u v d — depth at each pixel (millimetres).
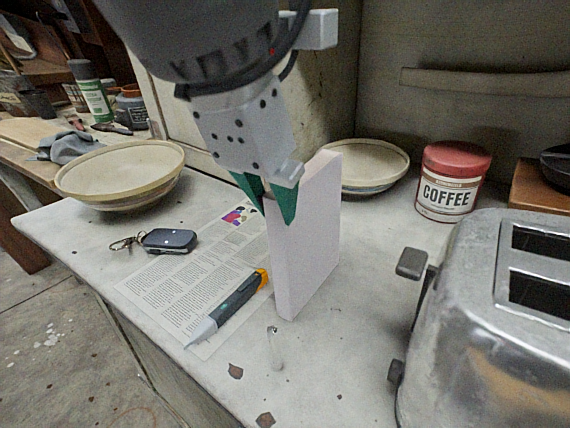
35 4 1721
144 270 528
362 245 549
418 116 715
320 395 358
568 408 192
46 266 1804
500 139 643
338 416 340
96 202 578
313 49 262
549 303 237
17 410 1251
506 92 544
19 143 1065
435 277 257
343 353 395
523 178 480
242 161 271
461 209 562
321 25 249
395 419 336
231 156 275
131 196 582
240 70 214
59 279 1728
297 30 164
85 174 687
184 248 541
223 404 363
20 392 1295
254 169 270
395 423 334
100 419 1176
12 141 1086
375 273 497
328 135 735
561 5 535
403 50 670
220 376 380
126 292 492
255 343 412
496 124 635
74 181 657
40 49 1694
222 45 183
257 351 403
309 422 337
